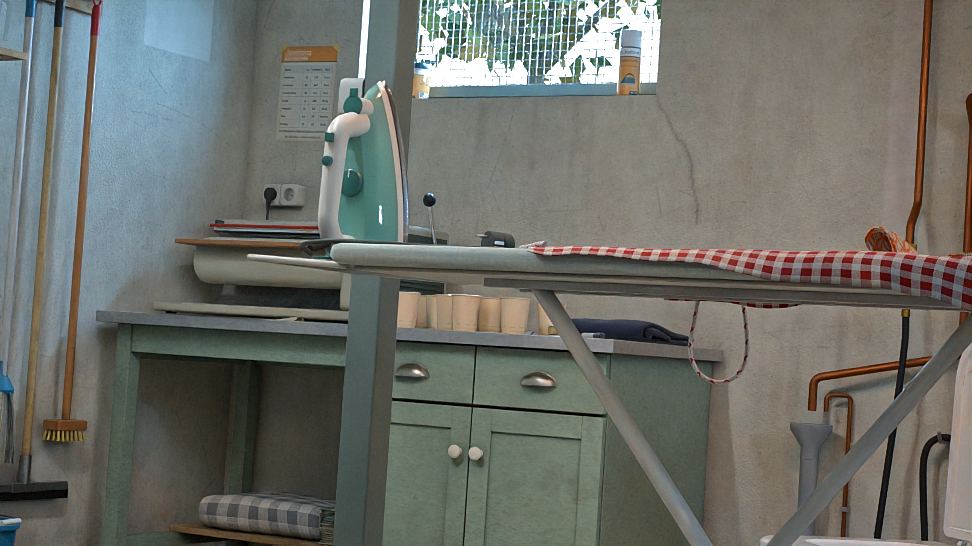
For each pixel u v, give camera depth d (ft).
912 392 7.478
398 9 9.689
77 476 16.806
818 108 15.904
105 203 17.017
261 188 18.782
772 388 15.921
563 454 14.450
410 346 15.187
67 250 16.590
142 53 17.405
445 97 18.334
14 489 15.855
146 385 17.617
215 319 16.036
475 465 14.802
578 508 14.322
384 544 15.200
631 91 16.968
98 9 16.530
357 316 9.671
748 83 16.241
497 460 14.736
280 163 18.688
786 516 15.774
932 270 6.734
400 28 9.700
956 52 15.345
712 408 16.181
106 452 17.145
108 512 16.719
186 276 18.095
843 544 11.805
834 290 7.249
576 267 7.465
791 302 7.837
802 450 15.422
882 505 14.993
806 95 15.967
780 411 15.870
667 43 16.657
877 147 15.619
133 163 17.344
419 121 17.903
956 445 12.209
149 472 17.700
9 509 16.054
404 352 15.211
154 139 17.600
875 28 15.705
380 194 8.779
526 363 14.642
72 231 16.639
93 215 16.879
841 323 15.660
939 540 15.114
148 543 17.113
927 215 15.364
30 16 15.767
